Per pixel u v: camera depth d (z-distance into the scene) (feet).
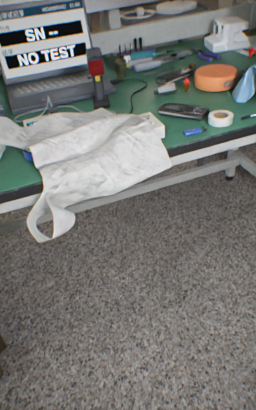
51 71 3.876
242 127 2.694
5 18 3.521
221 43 4.154
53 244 5.602
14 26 3.575
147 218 5.888
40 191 2.390
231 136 2.693
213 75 3.243
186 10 5.046
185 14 4.903
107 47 4.372
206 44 4.382
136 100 3.311
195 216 5.814
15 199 2.360
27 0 3.755
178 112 2.889
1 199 2.322
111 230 5.735
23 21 3.581
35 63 3.787
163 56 4.333
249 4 4.688
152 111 3.079
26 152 2.667
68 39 3.786
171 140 2.631
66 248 5.501
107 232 5.706
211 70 3.355
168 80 3.508
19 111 3.280
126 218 5.939
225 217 5.726
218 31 4.177
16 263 5.348
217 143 2.686
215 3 19.997
